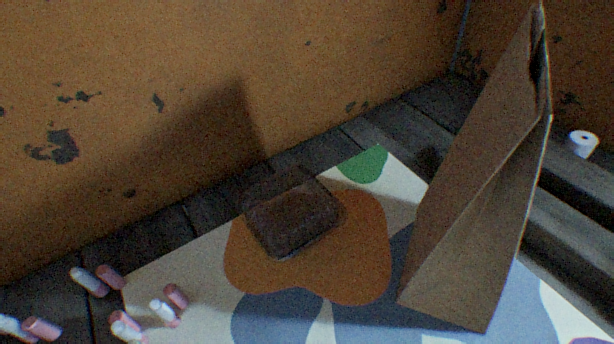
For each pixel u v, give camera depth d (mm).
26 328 444
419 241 446
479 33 753
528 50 274
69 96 436
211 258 549
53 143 460
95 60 427
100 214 569
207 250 560
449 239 348
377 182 628
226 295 504
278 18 525
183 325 479
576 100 642
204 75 517
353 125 747
